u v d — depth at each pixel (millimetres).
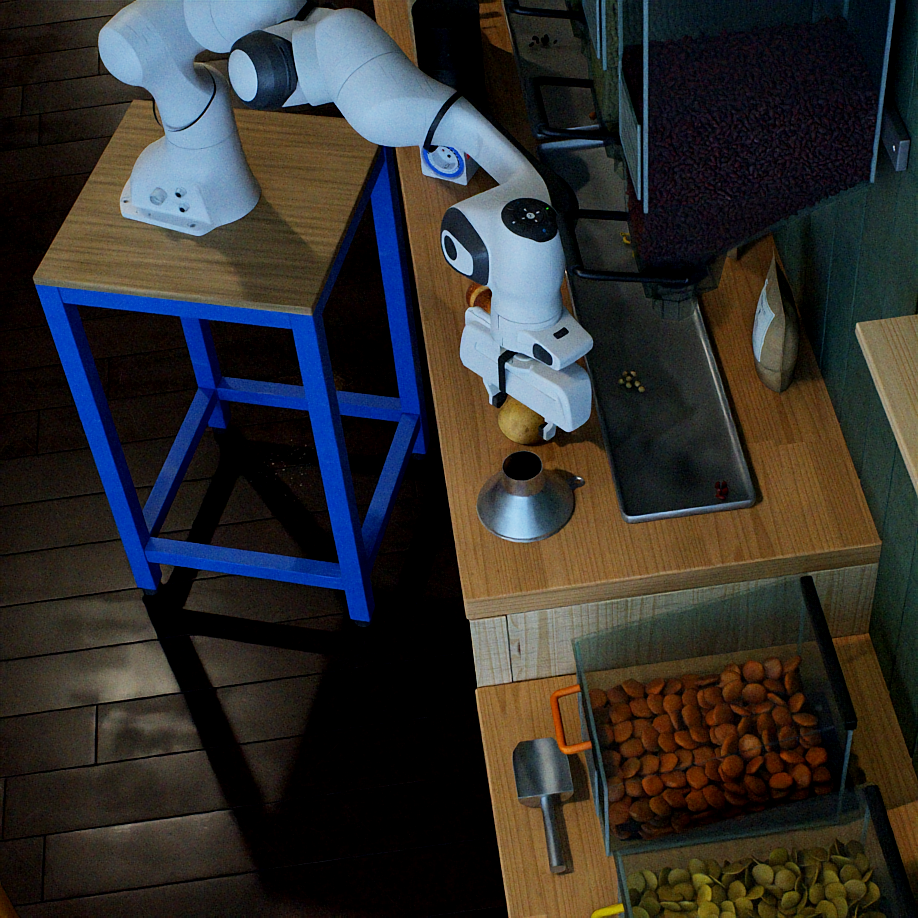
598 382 2446
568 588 2226
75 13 4719
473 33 2705
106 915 2978
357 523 3140
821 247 2324
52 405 3771
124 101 4450
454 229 2214
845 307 2243
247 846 3044
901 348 1867
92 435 3086
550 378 2249
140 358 3845
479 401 2443
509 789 2248
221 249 2831
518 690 2345
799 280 2477
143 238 2862
